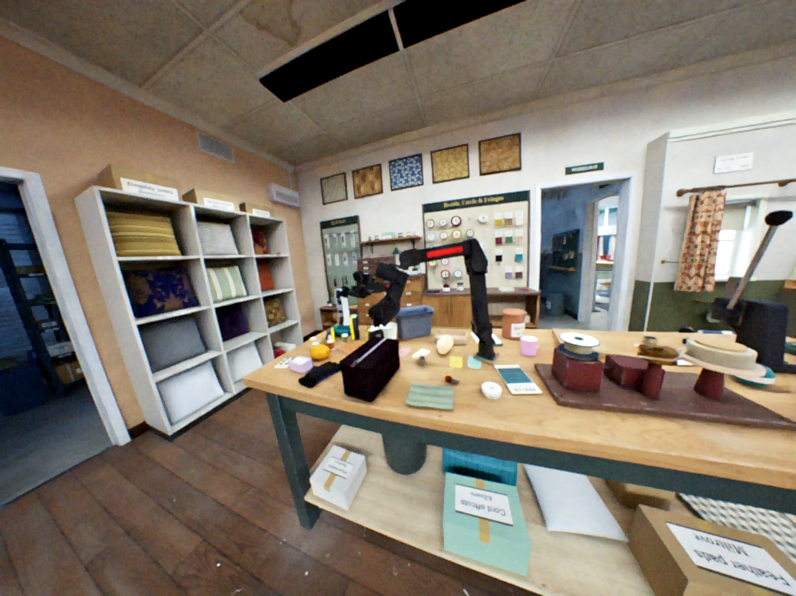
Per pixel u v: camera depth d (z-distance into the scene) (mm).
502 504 662
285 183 2963
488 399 532
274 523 916
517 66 1581
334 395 600
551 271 4278
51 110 1132
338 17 1166
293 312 2685
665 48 1425
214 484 1105
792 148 1373
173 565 774
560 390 511
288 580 729
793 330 1470
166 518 941
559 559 606
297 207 3203
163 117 1640
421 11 1111
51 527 904
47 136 1123
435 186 2528
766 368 452
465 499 689
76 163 1227
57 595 692
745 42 1371
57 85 1147
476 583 693
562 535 662
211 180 2019
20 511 973
